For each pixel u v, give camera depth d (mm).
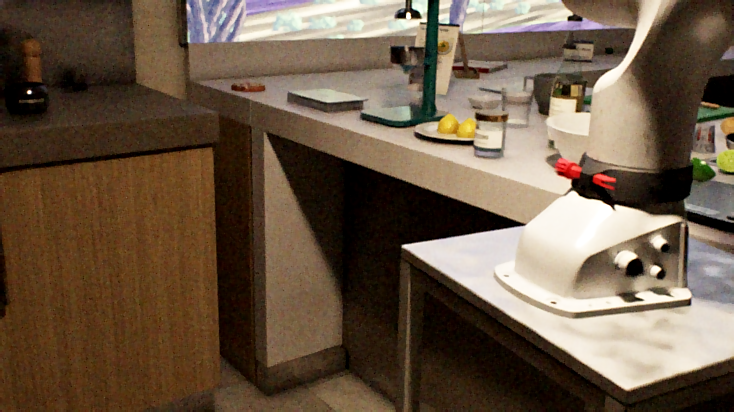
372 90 2429
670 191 812
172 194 1999
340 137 1870
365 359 2443
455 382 2097
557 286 808
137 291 2005
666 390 677
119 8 2363
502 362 1936
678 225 819
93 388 1996
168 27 2481
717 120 2075
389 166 1729
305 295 2403
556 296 809
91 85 2368
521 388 1895
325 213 2373
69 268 1883
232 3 2561
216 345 2191
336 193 2380
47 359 1904
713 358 708
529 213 1410
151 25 2447
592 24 3686
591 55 3376
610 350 718
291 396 2418
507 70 3023
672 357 708
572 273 796
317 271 2409
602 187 821
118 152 1866
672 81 774
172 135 1939
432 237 2085
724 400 1459
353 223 2384
